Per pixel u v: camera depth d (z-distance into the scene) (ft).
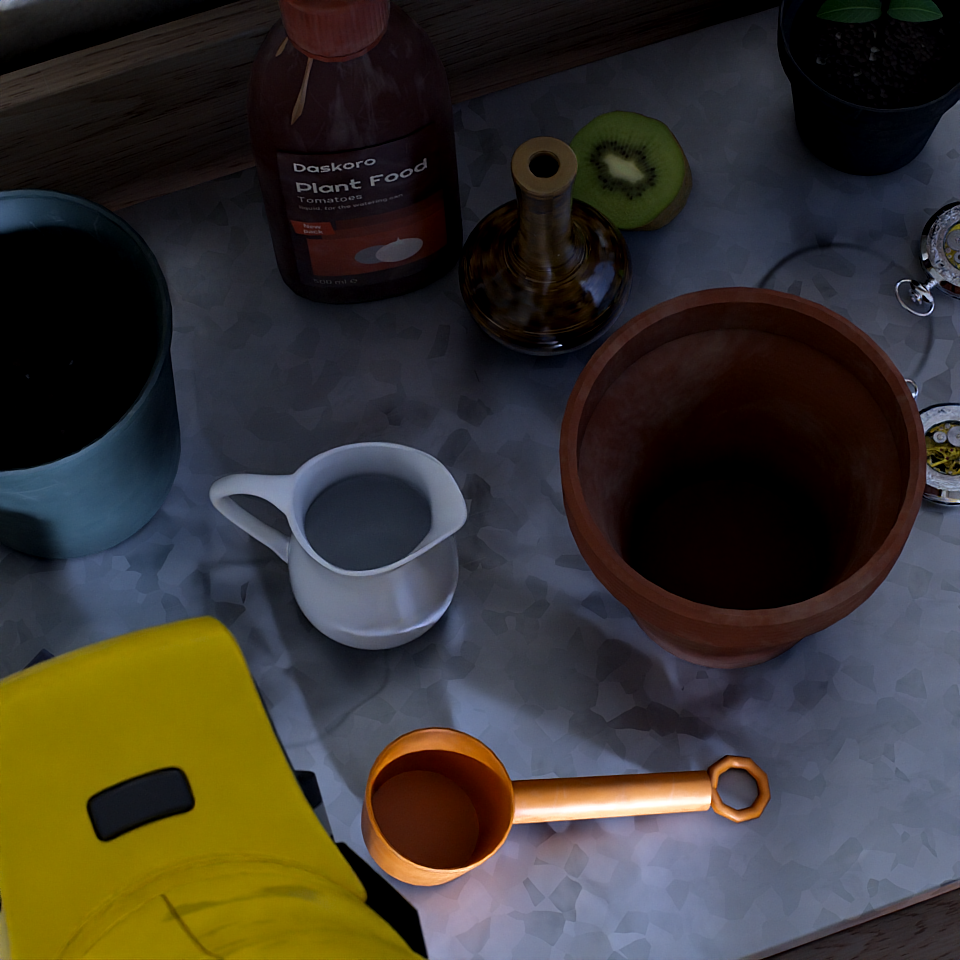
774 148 3.822
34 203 3.370
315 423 3.667
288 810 1.740
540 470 3.629
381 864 3.349
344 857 1.871
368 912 1.700
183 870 1.701
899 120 3.564
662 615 3.139
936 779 3.438
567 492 3.169
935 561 3.560
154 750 1.718
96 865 1.695
